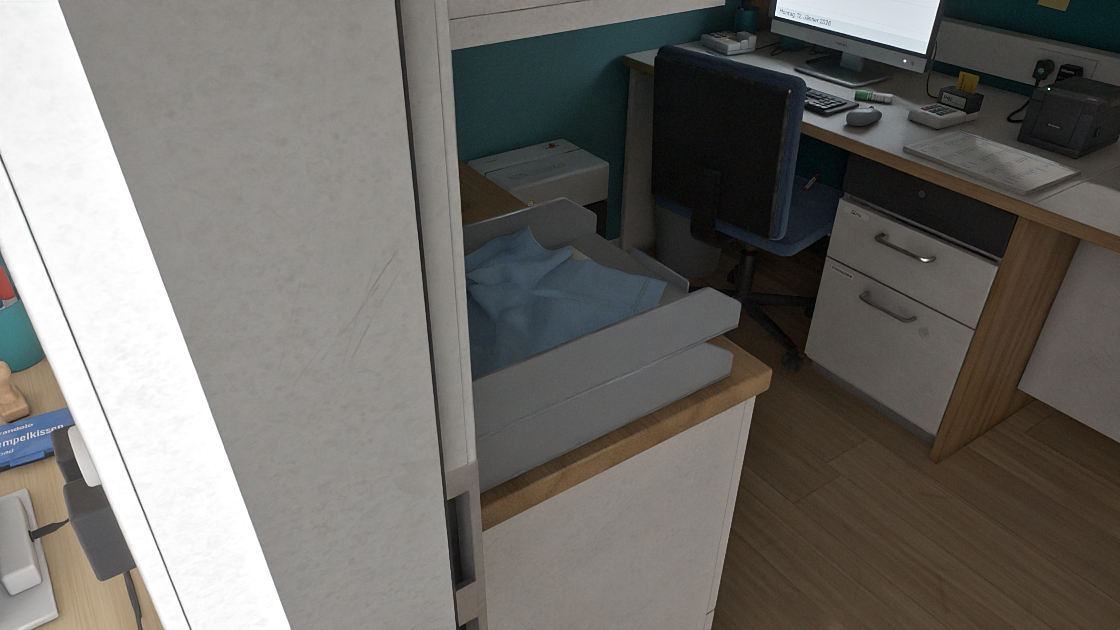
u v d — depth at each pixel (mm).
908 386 2024
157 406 304
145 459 311
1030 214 1613
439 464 408
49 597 798
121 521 318
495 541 742
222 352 308
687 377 819
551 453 748
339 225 312
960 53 2255
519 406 691
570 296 849
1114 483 1978
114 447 302
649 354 763
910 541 1819
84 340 276
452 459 430
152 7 241
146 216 269
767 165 1921
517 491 720
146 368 294
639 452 802
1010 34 2138
